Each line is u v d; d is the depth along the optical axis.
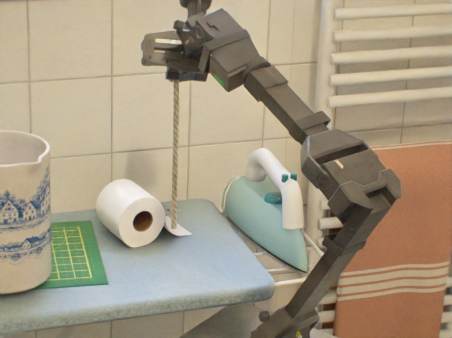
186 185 2.355
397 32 2.260
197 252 2.067
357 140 1.616
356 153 1.590
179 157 2.327
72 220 2.164
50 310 1.865
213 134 2.331
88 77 2.204
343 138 1.606
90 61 2.194
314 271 1.649
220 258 2.050
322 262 1.632
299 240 2.045
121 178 2.304
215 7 2.232
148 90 2.252
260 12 2.265
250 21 2.266
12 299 1.892
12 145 1.944
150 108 2.268
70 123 2.227
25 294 1.908
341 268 1.653
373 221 1.574
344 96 2.283
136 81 2.238
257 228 2.128
